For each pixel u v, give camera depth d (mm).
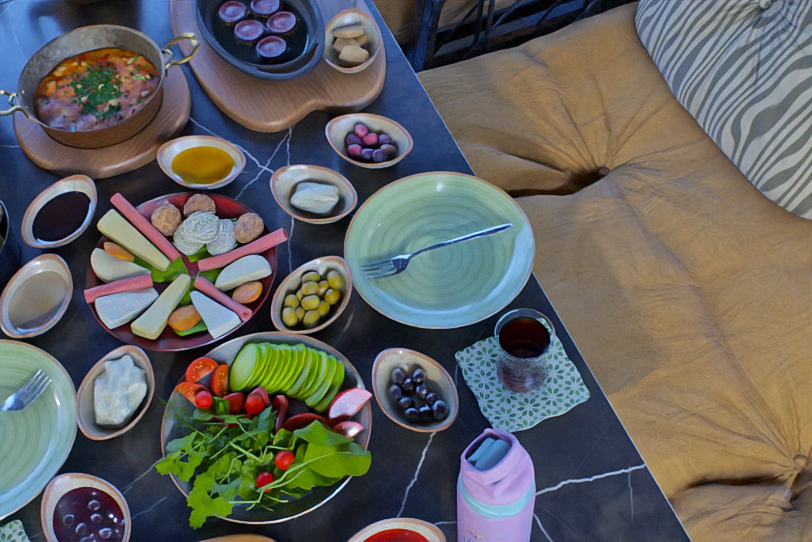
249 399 1211
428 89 1846
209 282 1324
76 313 1330
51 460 1205
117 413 1216
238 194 1423
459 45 2603
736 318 1584
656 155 1777
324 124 1485
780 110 1606
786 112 1599
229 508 1130
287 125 1477
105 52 1526
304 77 1508
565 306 1593
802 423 1518
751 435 1500
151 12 1622
